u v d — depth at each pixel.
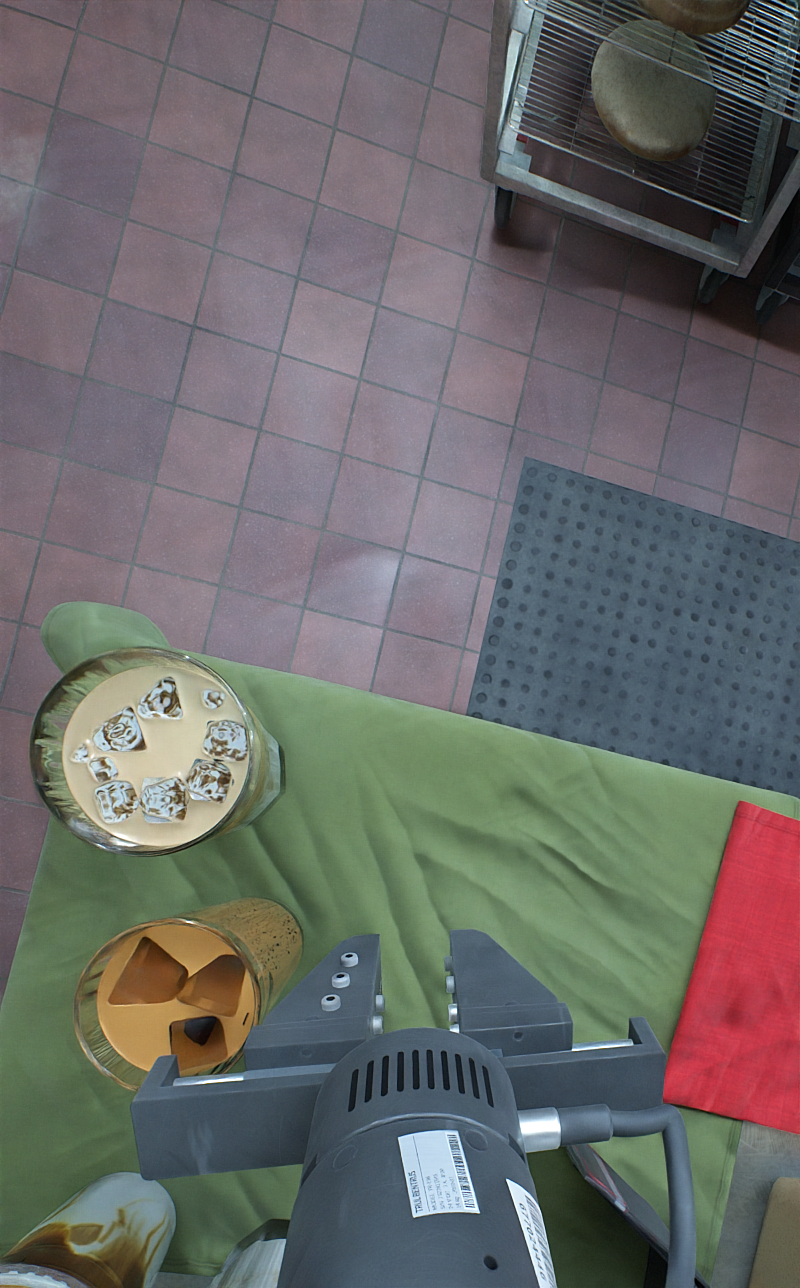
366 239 1.352
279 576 1.313
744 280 1.492
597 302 1.433
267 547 1.310
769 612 1.477
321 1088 0.195
